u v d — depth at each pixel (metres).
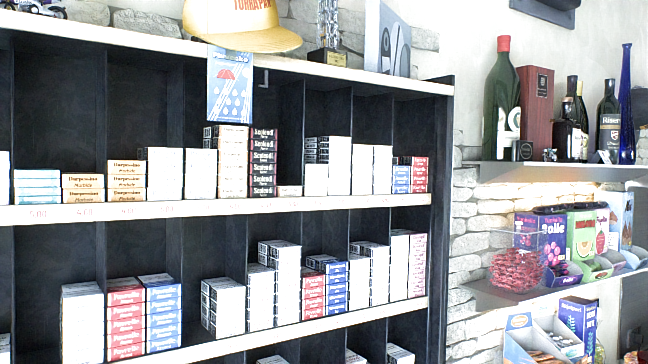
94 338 0.688
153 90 0.820
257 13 0.736
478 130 1.384
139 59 0.742
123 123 0.794
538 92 1.319
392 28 1.020
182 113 0.753
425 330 1.095
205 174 0.775
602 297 1.895
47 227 0.736
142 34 0.651
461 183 1.342
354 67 1.091
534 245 1.380
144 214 0.710
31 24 0.575
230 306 0.810
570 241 1.446
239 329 0.822
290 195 0.872
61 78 0.738
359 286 0.978
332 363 1.012
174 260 0.797
